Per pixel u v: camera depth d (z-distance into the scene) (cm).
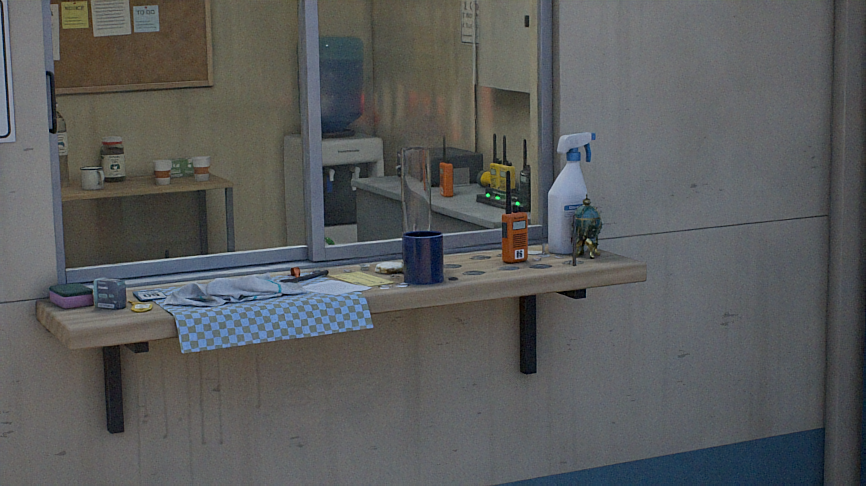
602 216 396.3
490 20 565.2
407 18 649.6
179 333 320.3
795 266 423.9
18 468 343.8
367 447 378.4
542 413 397.4
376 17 676.8
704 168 407.0
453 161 575.3
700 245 410.0
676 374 412.8
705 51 401.9
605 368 403.3
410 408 381.7
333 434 374.1
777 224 419.3
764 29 408.5
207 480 362.5
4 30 328.6
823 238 426.4
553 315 394.6
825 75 418.8
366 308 336.8
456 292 348.1
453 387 385.7
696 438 418.5
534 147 399.9
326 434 373.4
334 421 373.8
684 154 403.8
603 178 394.8
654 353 408.9
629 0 390.5
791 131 416.8
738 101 408.4
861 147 420.7
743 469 426.4
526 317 387.9
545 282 357.2
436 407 384.6
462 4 604.2
